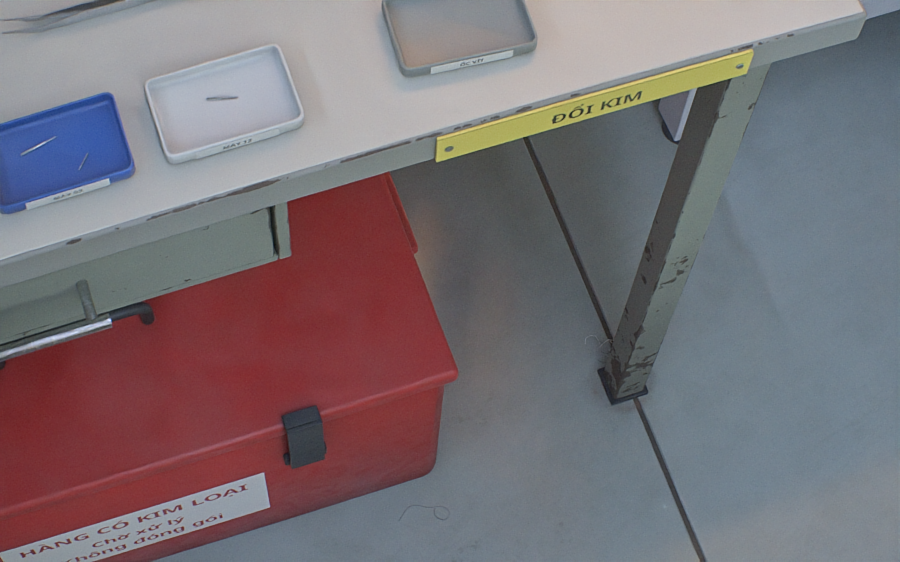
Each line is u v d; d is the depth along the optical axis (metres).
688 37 1.152
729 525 1.806
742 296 1.915
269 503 1.713
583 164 1.972
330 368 1.544
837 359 1.890
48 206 1.077
